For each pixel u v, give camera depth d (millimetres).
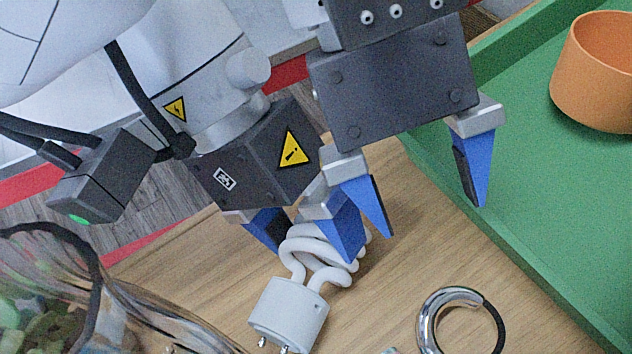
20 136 242
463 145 271
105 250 1384
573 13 451
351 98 247
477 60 416
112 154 245
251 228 366
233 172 306
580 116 381
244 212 353
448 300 334
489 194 392
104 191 241
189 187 1449
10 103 236
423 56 241
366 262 380
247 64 265
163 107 275
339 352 351
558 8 434
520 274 360
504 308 350
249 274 389
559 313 344
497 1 1395
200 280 392
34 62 198
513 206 384
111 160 244
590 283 348
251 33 465
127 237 1395
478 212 339
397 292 366
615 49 415
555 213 377
